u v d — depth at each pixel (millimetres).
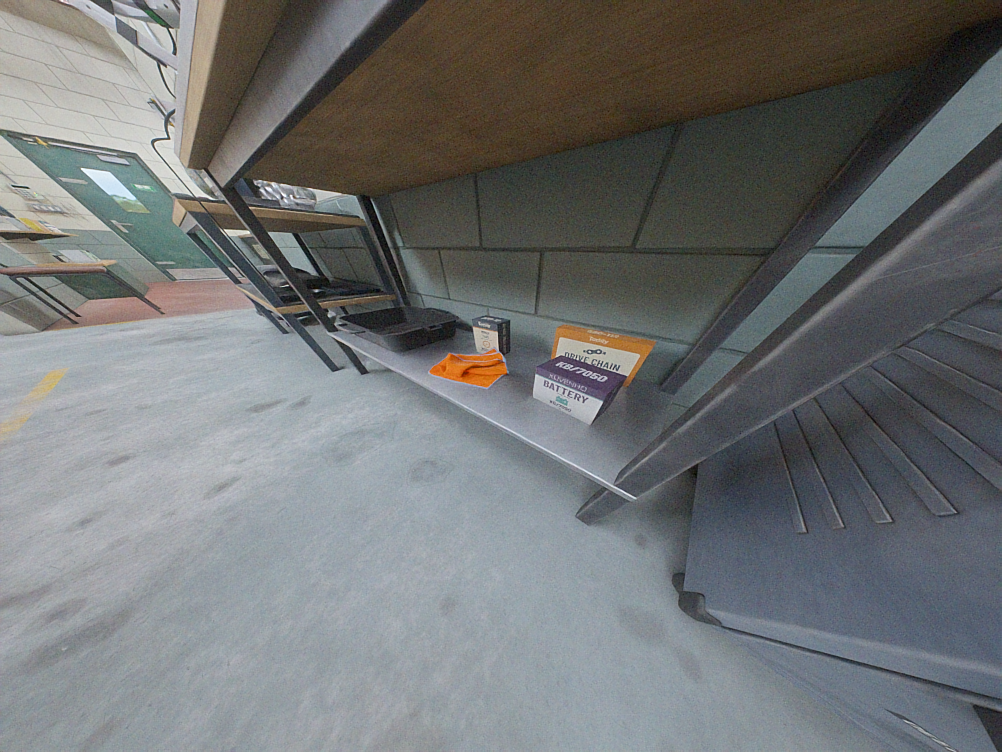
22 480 563
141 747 265
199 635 343
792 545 219
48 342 1358
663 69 221
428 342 770
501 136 354
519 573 415
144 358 1186
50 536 456
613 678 314
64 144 2786
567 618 365
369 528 478
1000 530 125
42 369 1064
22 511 498
